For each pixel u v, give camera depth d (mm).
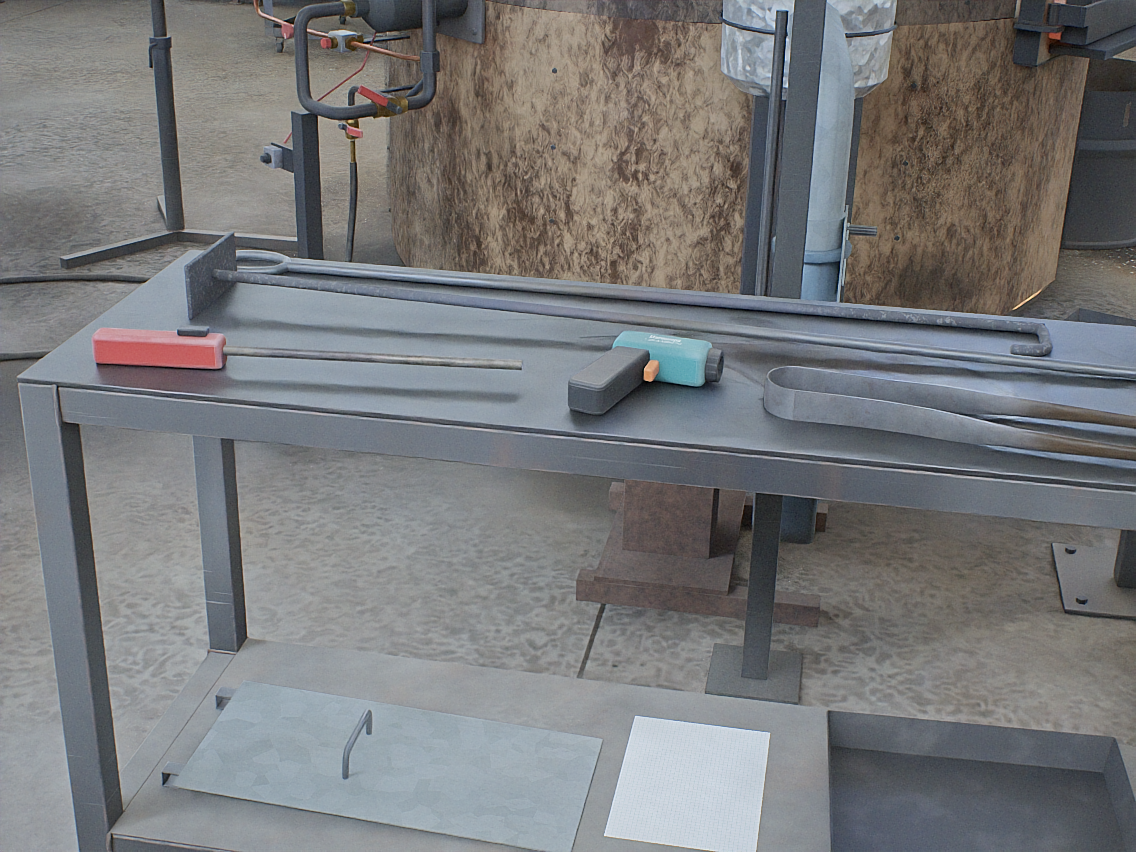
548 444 1442
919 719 1881
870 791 1824
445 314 1706
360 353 1533
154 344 1536
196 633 2490
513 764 1853
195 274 1669
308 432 1484
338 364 1566
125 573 2660
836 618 2576
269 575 2665
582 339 1646
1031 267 3667
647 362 1527
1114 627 2569
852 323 1709
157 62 4150
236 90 6153
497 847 1724
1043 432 1451
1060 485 1367
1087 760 1867
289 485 2980
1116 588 2672
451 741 1887
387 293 1684
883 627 2553
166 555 2720
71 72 6395
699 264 3296
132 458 3074
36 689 2337
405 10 3196
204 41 7075
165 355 1539
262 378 1529
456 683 2018
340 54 6867
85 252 4155
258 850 1711
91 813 1725
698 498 2605
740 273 3294
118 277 4033
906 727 1885
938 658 2471
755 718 1961
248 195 4795
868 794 1819
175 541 2767
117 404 1511
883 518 2909
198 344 1532
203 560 2025
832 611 2596
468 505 2920
